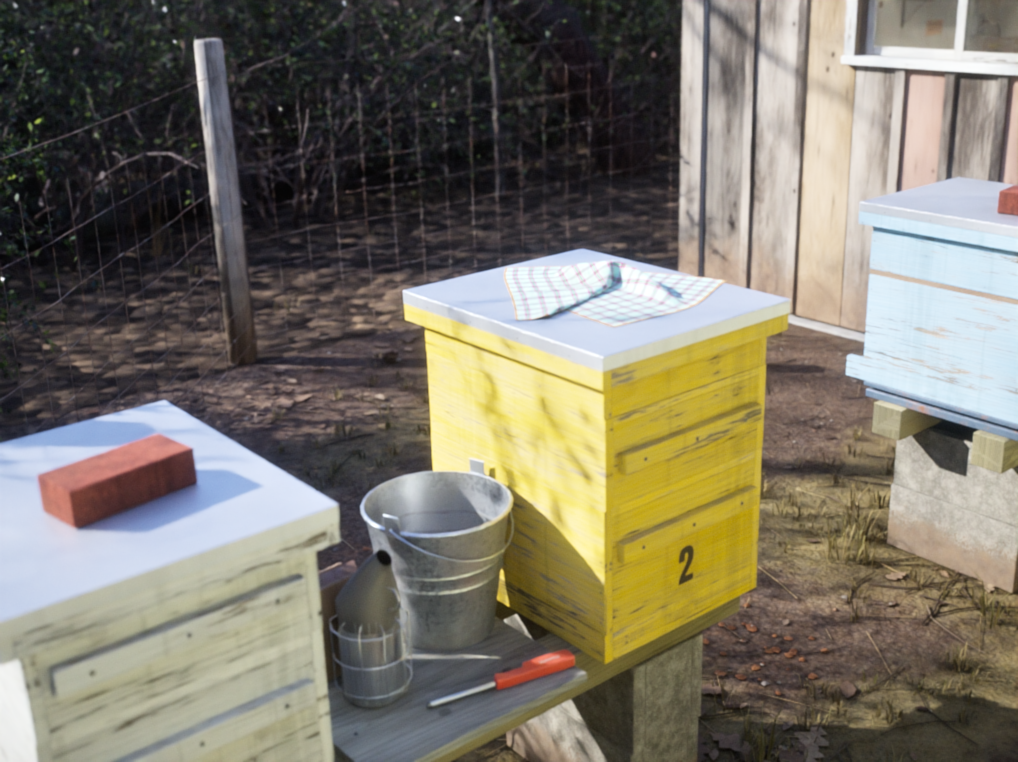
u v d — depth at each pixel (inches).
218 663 65.65
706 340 83.31
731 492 91.06
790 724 110.07
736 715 111.94
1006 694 113.77
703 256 239.53
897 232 126.53
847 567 137.37
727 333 84.56
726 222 232.87
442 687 83.24
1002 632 123.80
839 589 132.74
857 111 204.72
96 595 58.94
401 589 85.71
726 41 222.63
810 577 135.43
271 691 68.40
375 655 79.81
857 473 160.86
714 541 91.20
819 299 220.09
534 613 91.86
